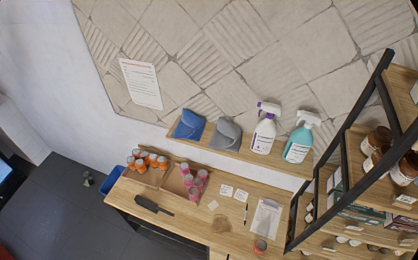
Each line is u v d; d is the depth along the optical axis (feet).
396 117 1.566
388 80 1.810
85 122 5.433
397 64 1.900
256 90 2.843
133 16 2.685
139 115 4.277
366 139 2.244
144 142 5.013
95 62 3.602
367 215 2.500
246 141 3.342
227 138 3.309
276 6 2.026
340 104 2.520
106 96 4.222
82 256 5.926
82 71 3.920
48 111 5.888
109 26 2.934
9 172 7.051
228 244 3.746
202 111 3.520
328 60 2.209
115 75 3.661
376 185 2.061
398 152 1.420
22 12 3.308
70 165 8.193
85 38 3.268
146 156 4.651
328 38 2.050
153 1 2.442
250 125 3.351
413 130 1.258
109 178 6.275
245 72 2.708
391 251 3.202
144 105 3.951
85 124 5.519
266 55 2.444
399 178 1.956
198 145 3.303
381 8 1.649
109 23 2.895
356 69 2.150
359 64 2.100
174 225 3.995
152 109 3.977
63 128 6.346
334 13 1.864
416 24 1.559
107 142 5.798
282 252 3.615
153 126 4.380
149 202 4.092
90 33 3.154
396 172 1.985
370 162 2.042
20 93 5.817
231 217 4.083
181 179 4.656
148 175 4.737
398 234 2.484
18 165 8.169
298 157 2.914
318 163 3.311
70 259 5.843
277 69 2.518
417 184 2.000
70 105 5.084
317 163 3.364
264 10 2.097
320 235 3.540
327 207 2.820
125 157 6.075
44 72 4.457
